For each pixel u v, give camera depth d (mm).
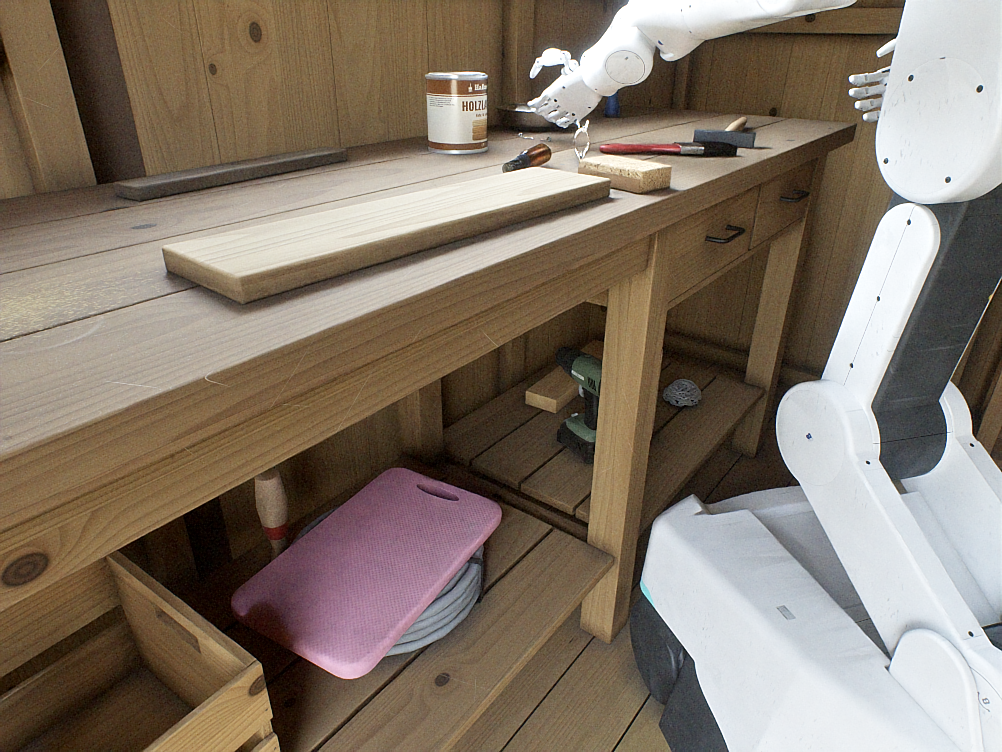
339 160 1024
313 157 981
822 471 926
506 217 697
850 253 2053
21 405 365
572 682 1234
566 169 996
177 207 763
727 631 928
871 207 1975
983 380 1958
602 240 736
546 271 663
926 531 940
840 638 857
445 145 1104
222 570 1172
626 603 1316
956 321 830
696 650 988
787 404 983
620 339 1040
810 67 1943
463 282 564
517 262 619
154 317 476
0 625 807
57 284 534
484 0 1382
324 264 542
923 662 761
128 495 433
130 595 894
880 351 849
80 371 401
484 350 703
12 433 340
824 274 2119
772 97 2030
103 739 884
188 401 393
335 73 1150
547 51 1116
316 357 460
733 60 2061
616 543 1200
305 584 991
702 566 975
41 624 847
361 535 1087
